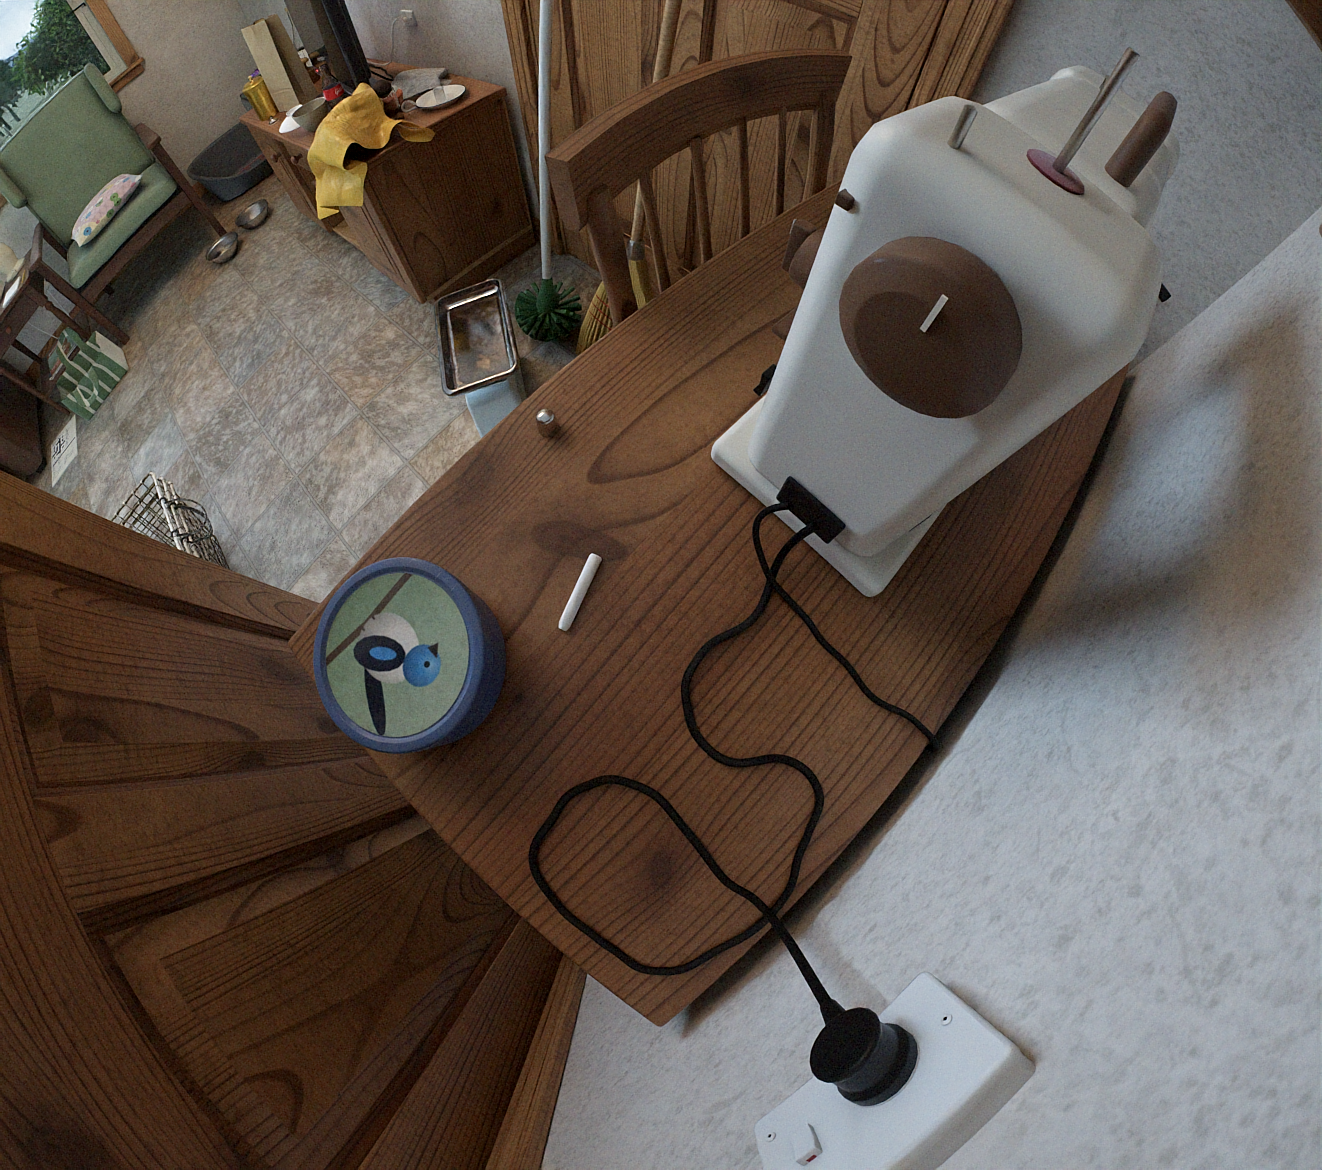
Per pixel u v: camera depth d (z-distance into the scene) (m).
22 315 0.825
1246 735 0.126
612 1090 0.310
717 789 0.358
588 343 1.182
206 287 1.389
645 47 0.600
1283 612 0.133
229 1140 0.137
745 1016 0.293
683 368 0.428
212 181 1.348
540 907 0.337
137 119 0.947
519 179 1.119
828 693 0.373
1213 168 0.219
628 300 0.457
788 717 0.369
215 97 1.188
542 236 0.983
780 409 0.282
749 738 0.365
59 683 0.252
